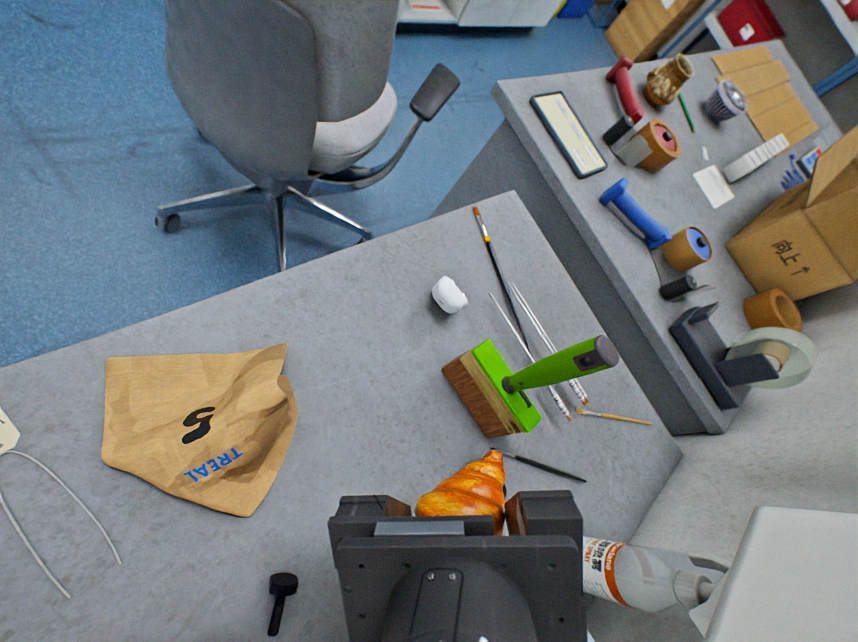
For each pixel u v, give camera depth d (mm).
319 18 567
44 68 1179
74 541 315
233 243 1267
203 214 1252
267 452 368
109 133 1200
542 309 649
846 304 904
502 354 579
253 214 1330
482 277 609
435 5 2012
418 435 478
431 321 539
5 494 307
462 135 1974
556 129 734
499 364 460
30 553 303
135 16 1359
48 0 1247
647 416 688
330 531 177
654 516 601
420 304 539
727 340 796
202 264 1202
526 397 446
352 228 1364
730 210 1007
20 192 1054
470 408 514
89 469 331
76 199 1105
